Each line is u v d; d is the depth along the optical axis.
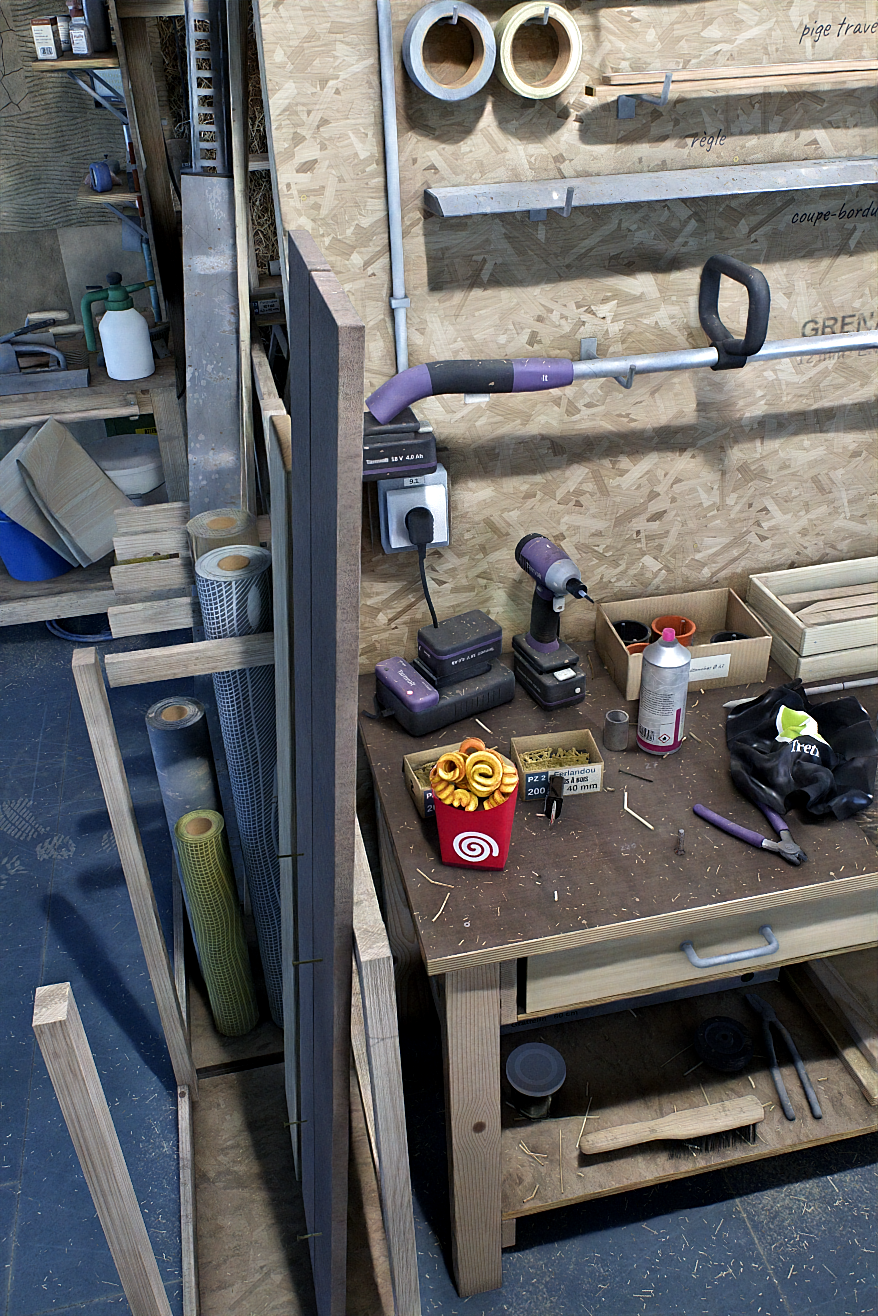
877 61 1.436
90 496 3.038
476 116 1.429
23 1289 1.785
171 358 3.160
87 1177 1.118
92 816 2.774
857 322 1.702
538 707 1.730
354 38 1.352
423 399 1.612
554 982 1.407
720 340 1.528
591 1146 1.671
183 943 2.272
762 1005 1.952
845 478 1.847
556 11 1.332
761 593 1.828
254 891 1.975
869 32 1.483
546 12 1.309
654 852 1.445
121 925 2.455
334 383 0.819
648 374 1.670
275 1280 1.737
